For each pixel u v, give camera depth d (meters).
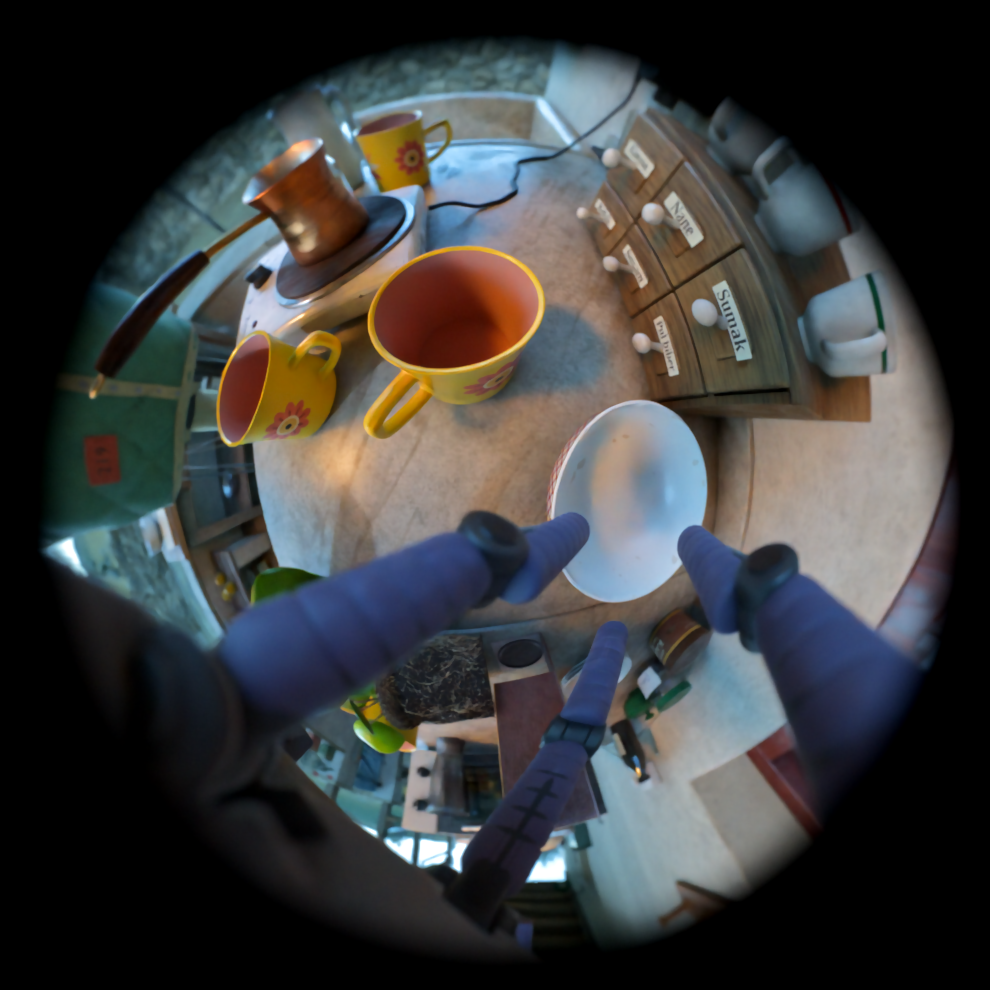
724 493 0.208
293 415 0.124
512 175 0.091
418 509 0.204
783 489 0.114
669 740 0.223
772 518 0.134
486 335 0.162
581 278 0.158
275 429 0.113
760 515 0.156
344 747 1.075
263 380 0.115
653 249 0.080
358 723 0.143
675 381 0.141
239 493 0.808
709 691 0.184
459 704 0.143
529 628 0.242
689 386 0.127
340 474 0.192
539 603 0.234
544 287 0.161
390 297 0.084
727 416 0.164
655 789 0.162
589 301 0.166
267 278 0.070
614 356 0.182
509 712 0.147
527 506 0.210
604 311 0.169
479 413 0.190
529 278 0.081
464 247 0.071
